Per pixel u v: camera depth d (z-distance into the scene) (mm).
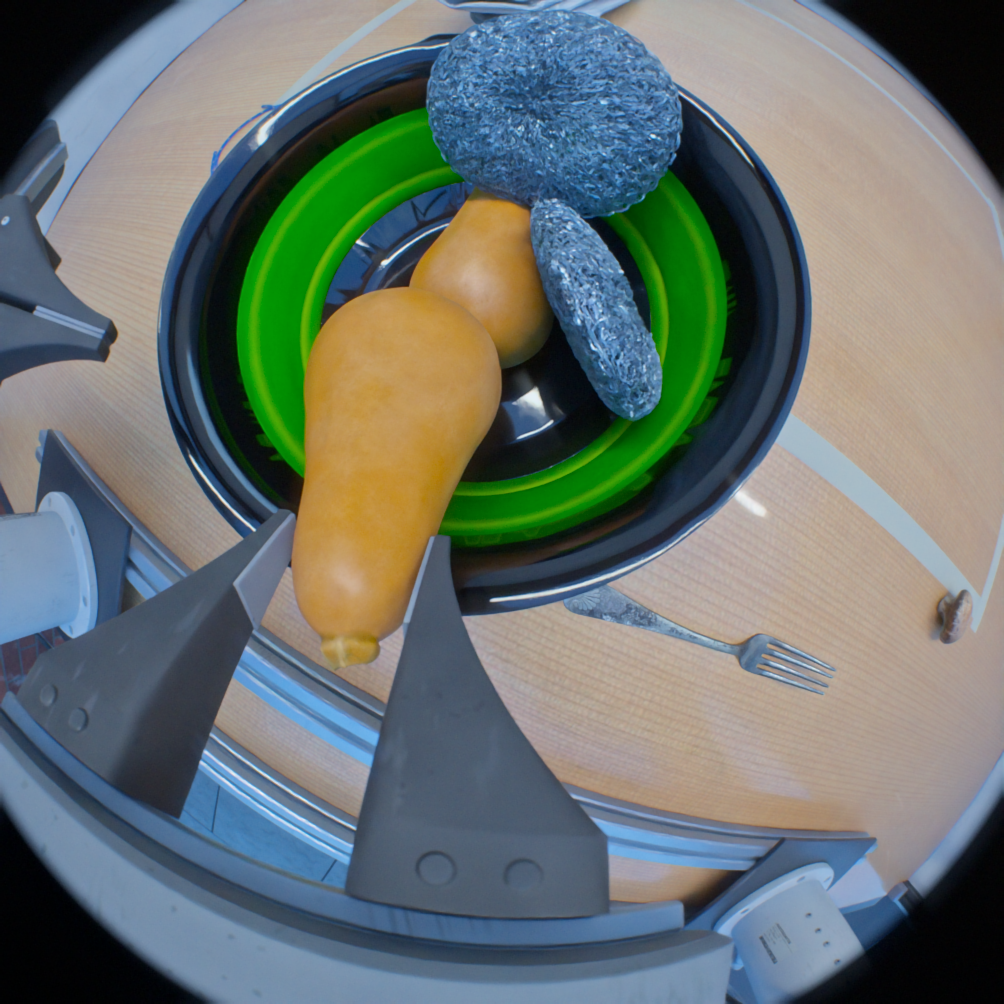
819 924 110
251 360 158
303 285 183
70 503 199
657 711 216
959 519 193
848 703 206
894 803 200
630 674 217
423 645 67
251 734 237
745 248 117
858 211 191
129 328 235
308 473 99
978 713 188
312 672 217
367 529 87
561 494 163
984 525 188
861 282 195
